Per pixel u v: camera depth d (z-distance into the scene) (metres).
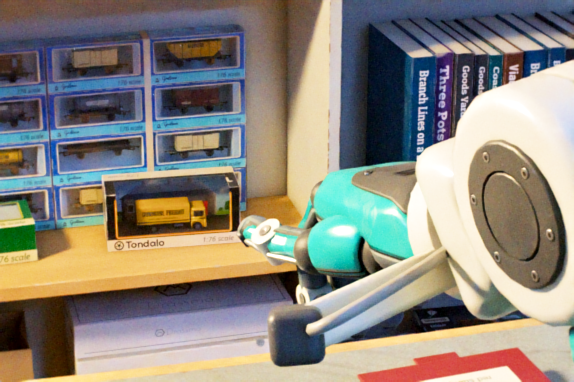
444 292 0.393
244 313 2.074
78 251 2.010
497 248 0.321
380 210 0.397
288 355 0.330
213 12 2.080
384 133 2.113
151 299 2.087
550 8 2.230
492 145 0.309
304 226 0.449
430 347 0.862
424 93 1.981
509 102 0.302
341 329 0.343
